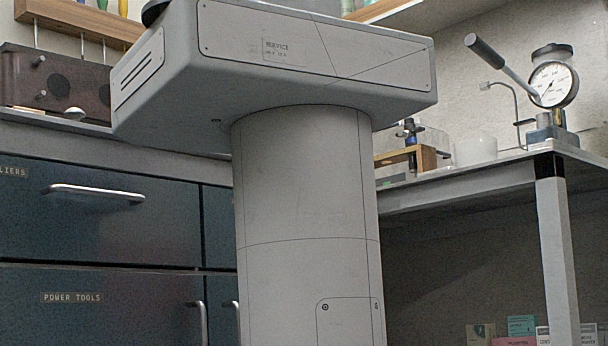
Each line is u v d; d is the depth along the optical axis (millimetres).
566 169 1436
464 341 1966
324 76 766
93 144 1044
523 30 1881
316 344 789
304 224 803
